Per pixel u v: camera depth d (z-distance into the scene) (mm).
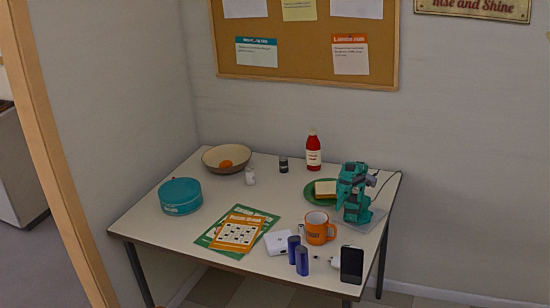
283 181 1861
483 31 1483
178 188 1721
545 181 1637
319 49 1765
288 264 1407
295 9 1720
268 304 2205
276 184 1843
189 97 2117
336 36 1709
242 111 2069
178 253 1492
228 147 2067
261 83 1958
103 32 1519
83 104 1485
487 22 1461
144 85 1791
